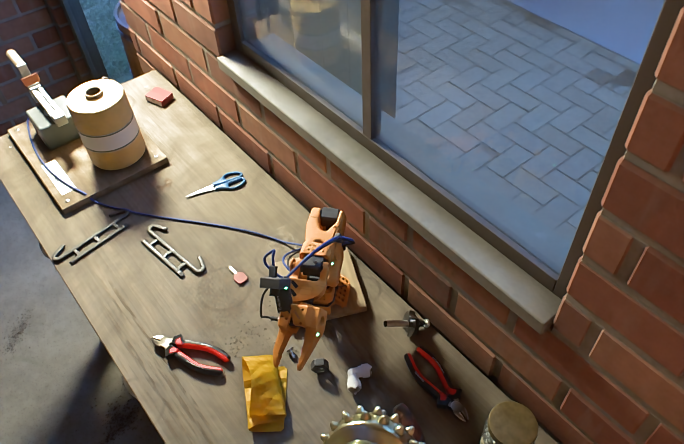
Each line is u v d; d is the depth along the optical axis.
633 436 0.850
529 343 0.937
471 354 1.106
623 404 0.827
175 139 1.536
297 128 1.183
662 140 0.575
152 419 1.044
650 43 0.580
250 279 1.236
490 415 0.918
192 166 1.467
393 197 1.033
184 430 1.029
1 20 2.491
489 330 1.014
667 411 0.764
